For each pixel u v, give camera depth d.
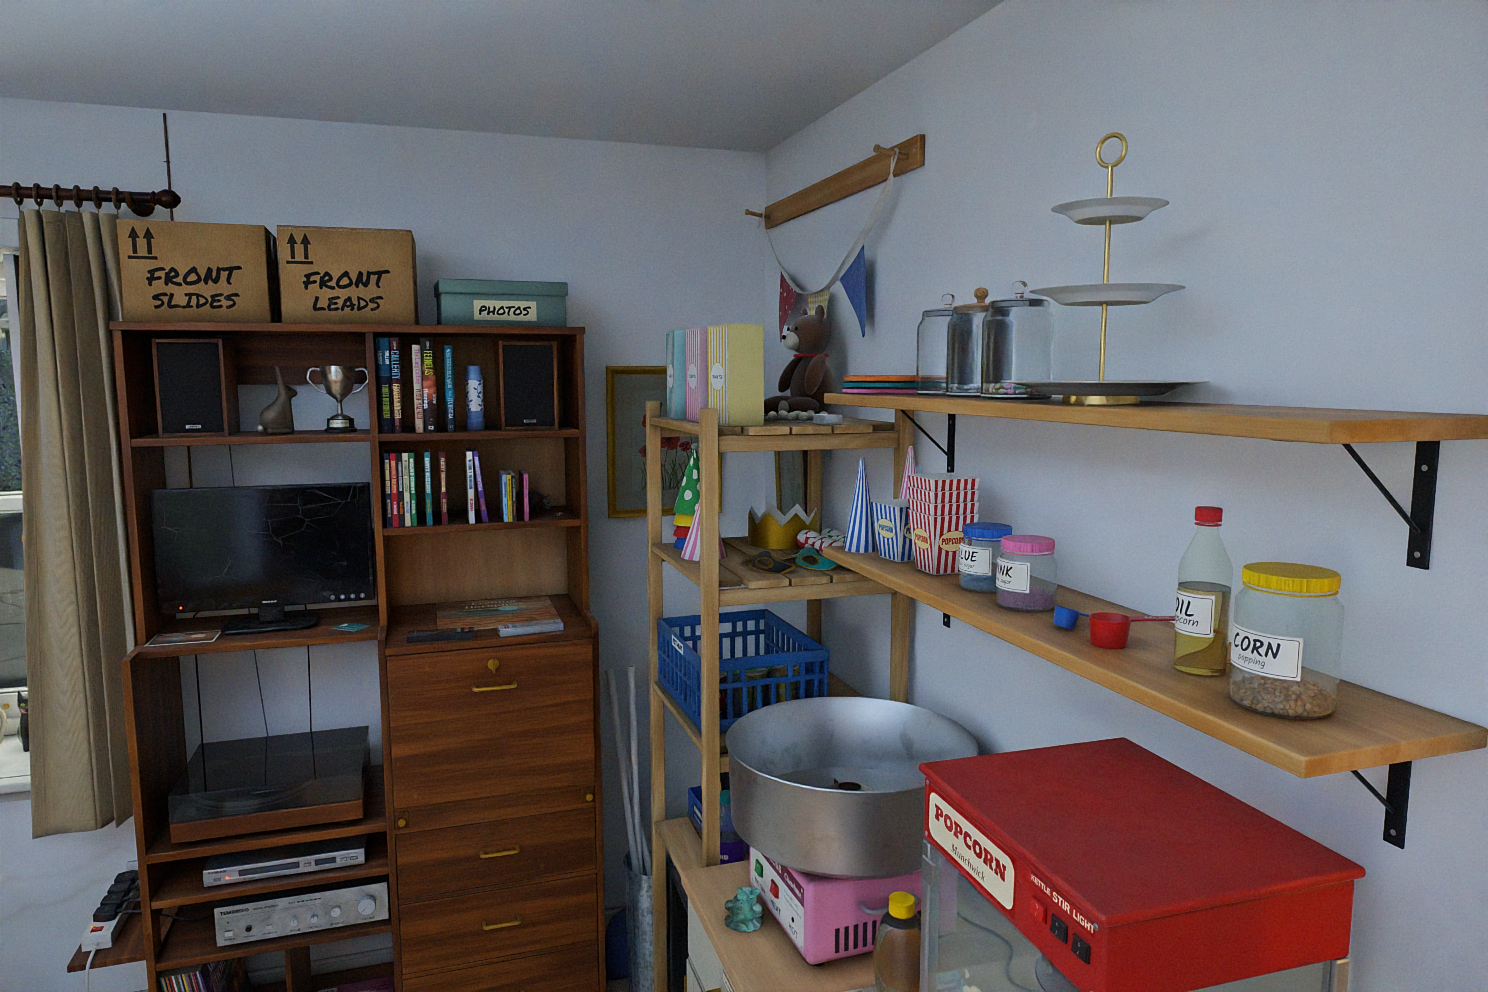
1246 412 1.046
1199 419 1.031
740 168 2.974
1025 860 1.008
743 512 3.109
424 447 2.753
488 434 2.522
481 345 2.768
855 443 2.066
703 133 2.748
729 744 1.839
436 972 2.502
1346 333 1.140
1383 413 1.018
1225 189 1.301
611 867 3.111
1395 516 1.091
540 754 2.499
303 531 2.475
